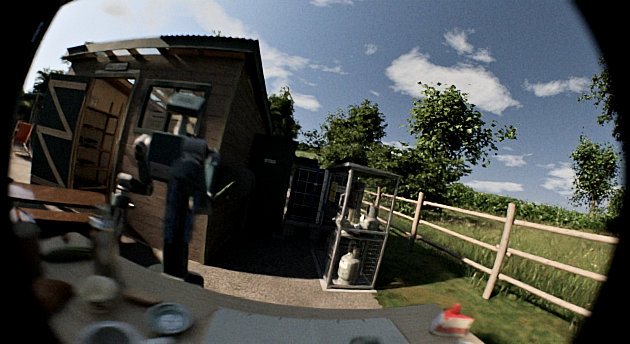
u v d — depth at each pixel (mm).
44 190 835
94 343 114
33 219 663
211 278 1550
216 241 2122
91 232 250
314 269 2289
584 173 10785
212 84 1797
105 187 2566
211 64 1796
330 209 2426
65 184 1408
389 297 1775
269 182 3403
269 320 363
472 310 1411
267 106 3236
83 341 87
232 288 1500
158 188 1698
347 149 14497
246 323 334
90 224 253
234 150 2315
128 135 1648
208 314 343
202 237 1751
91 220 258
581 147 11354
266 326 340
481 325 1132
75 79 1376
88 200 1198
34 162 1104
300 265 2335
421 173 8910
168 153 871
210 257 1947
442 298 1731
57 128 1307
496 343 841
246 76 2059
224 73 1816
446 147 19604
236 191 1904
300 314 433
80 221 1165
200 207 704
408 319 440
